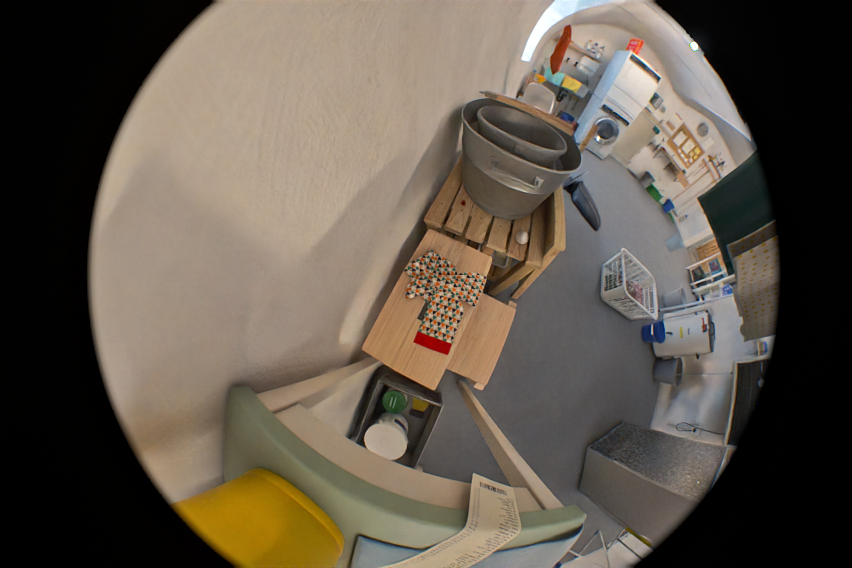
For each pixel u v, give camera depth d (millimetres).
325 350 284
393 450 502
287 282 160
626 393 653
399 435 530
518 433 655
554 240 415
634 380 678
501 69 547
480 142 327
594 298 915
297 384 182
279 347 164
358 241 288
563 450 577
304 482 60
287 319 172
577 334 837
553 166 372
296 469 64
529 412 696
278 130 77
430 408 709
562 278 960
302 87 69
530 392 736
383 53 103
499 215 522
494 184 406
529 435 644
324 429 137
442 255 483
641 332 808
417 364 387
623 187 1493
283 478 56
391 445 511
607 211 1234
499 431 293
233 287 91
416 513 63
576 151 363
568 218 1139
